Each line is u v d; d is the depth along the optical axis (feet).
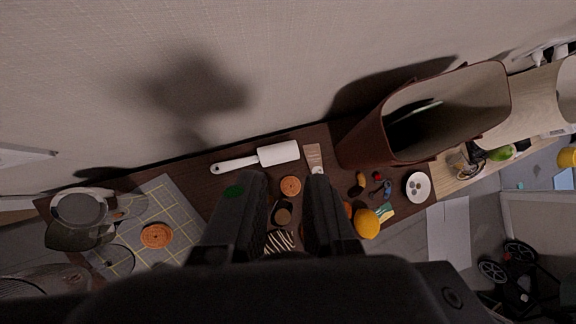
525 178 7.113
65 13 0.337
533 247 6.289
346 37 0.665
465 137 1.023
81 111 0.580
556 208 5.415
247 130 1.250
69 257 1.074
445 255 5.937
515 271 6.031
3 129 0.545
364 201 1.690
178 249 1.238
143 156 1.083
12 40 0.349
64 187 1.135
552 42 1.618
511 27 1.072
